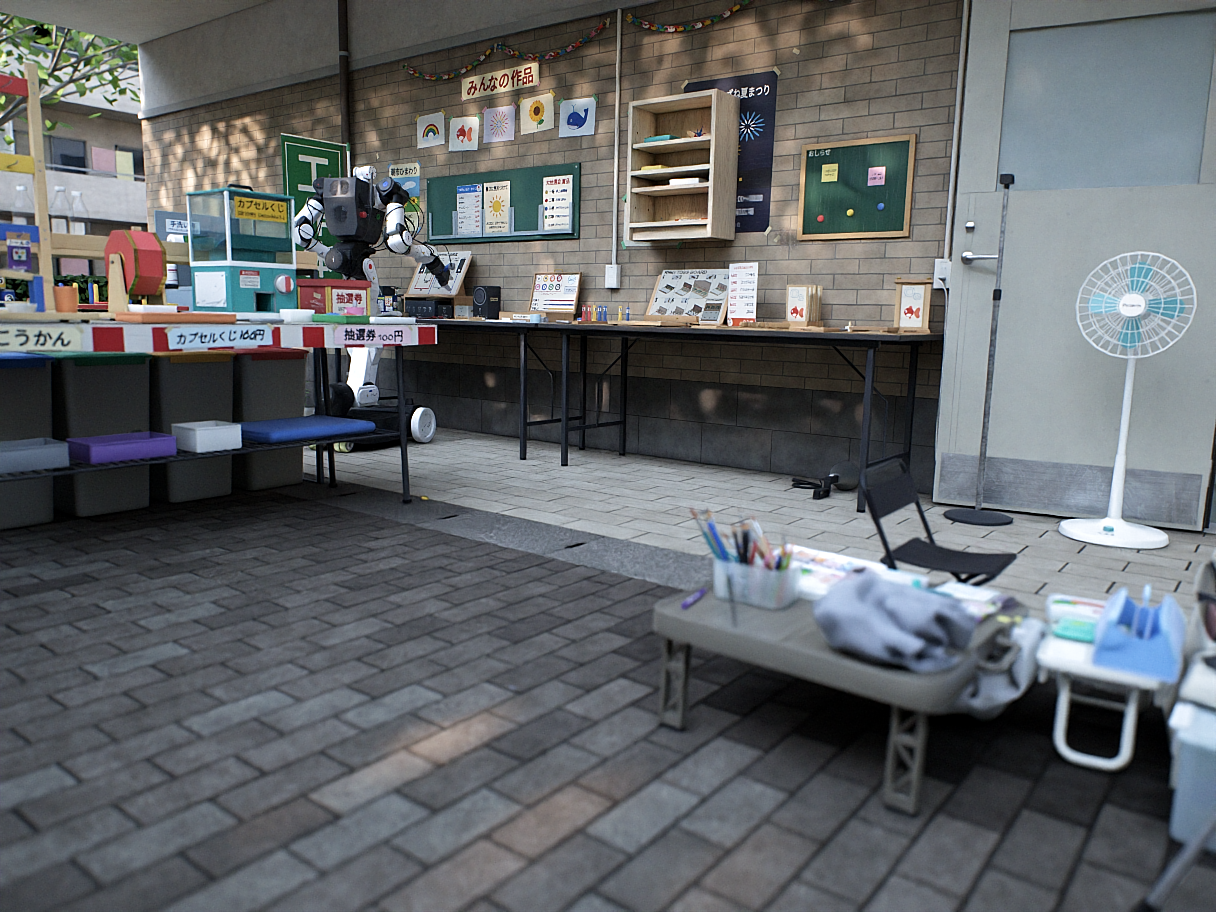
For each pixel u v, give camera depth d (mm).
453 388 5752
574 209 4982
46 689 1791
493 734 1643
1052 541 3170
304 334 3041
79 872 1221
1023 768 1558
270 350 3701
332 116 6180
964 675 1419
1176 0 3154
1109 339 3083
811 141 4124
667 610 1658
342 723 1673
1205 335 3243
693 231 4335
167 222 5215
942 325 3863
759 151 4285
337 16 6036
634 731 1666
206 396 3508
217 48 6931
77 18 6951
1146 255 3294
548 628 2196
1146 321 3075
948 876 1252
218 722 1666
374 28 5828
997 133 3465
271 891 1189
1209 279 3215
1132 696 1542
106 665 1915
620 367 4930
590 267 4978
